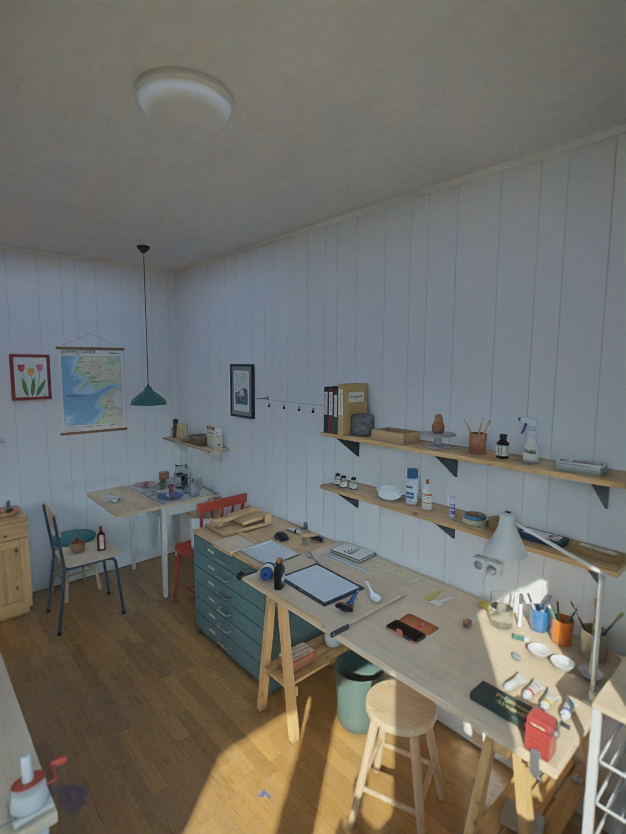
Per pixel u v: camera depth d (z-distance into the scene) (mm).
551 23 1116
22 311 3415
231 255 3446
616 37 1163
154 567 4061
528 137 1682
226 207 2462
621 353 1644
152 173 2021
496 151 1794
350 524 2722
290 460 3104
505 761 2082
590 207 1684
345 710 2258
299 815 1848
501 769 2061
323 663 2370
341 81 1351
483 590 2112
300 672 2301
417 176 2039
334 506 2814
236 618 2669
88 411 3772
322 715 2371
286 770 2051
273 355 3161
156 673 2683
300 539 2835
